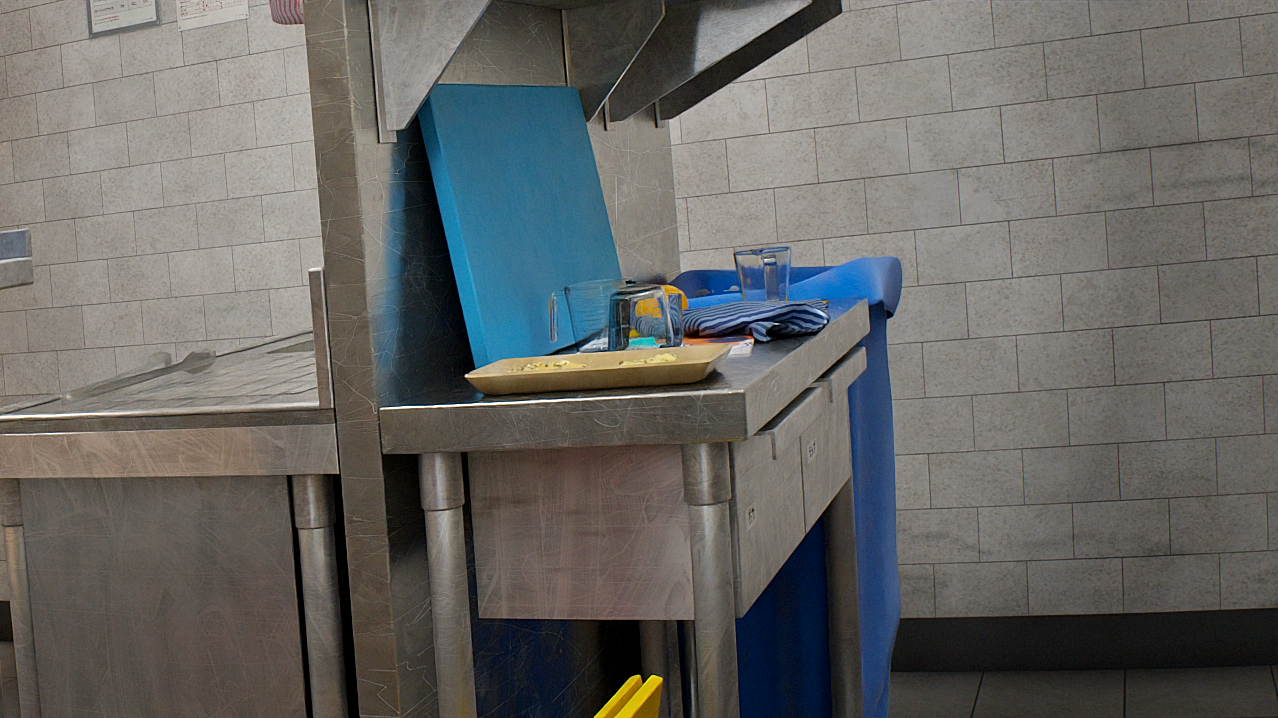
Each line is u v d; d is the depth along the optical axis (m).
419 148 1.698
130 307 4.258
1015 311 3.118
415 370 1.653
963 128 3.157
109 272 4.288
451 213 1.672
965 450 3.183
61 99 4.344
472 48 1.847
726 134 3.420
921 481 3.233
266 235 4.032
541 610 1.545
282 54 3.983
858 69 3.265
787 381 1.542
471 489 1.578
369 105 1.600
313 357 2.148
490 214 1.746
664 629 2.145
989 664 3.169
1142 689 2.895
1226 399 2.904
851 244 3.290
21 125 4.420
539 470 1.540
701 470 1.413
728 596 1.418
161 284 4.203
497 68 1.911
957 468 3.193
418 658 1.616
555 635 1.963
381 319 1.591
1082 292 3.046
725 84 2.447
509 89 1.885
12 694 3.995
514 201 1.816
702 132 3.448
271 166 4.015
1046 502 3.099
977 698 3.028
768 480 1.565
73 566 1.792
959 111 3.160
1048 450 3.093
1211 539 2.927
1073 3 3.028
